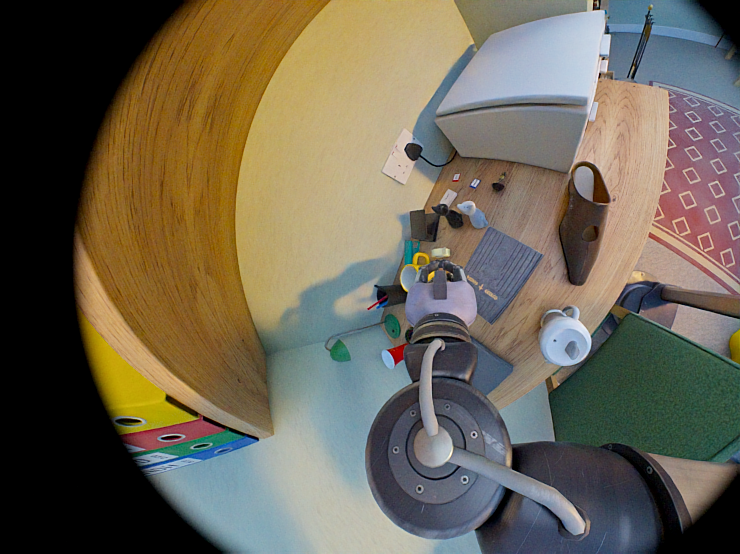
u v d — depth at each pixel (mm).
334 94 134
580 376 240
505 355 284
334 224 289
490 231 294
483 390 279
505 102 143
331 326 413
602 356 214
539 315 251
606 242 176
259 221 155
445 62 198
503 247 275
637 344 137
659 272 330
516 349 271
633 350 139
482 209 347
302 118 126
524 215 283
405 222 460
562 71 75
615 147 141
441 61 192
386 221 402
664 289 253
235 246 127
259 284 189
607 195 134
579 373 251
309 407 198
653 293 296
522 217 286
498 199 321
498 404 269
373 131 233
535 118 143
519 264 254
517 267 256
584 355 122
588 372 224
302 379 250
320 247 286
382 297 476
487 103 160
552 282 242
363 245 383
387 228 418
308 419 170
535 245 267
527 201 278
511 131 198
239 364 92
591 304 189
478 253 308
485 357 289
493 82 143
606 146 153
